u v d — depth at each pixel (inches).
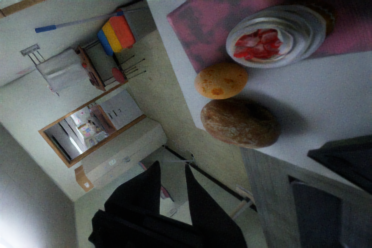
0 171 64.90
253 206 63.98
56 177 104.06
